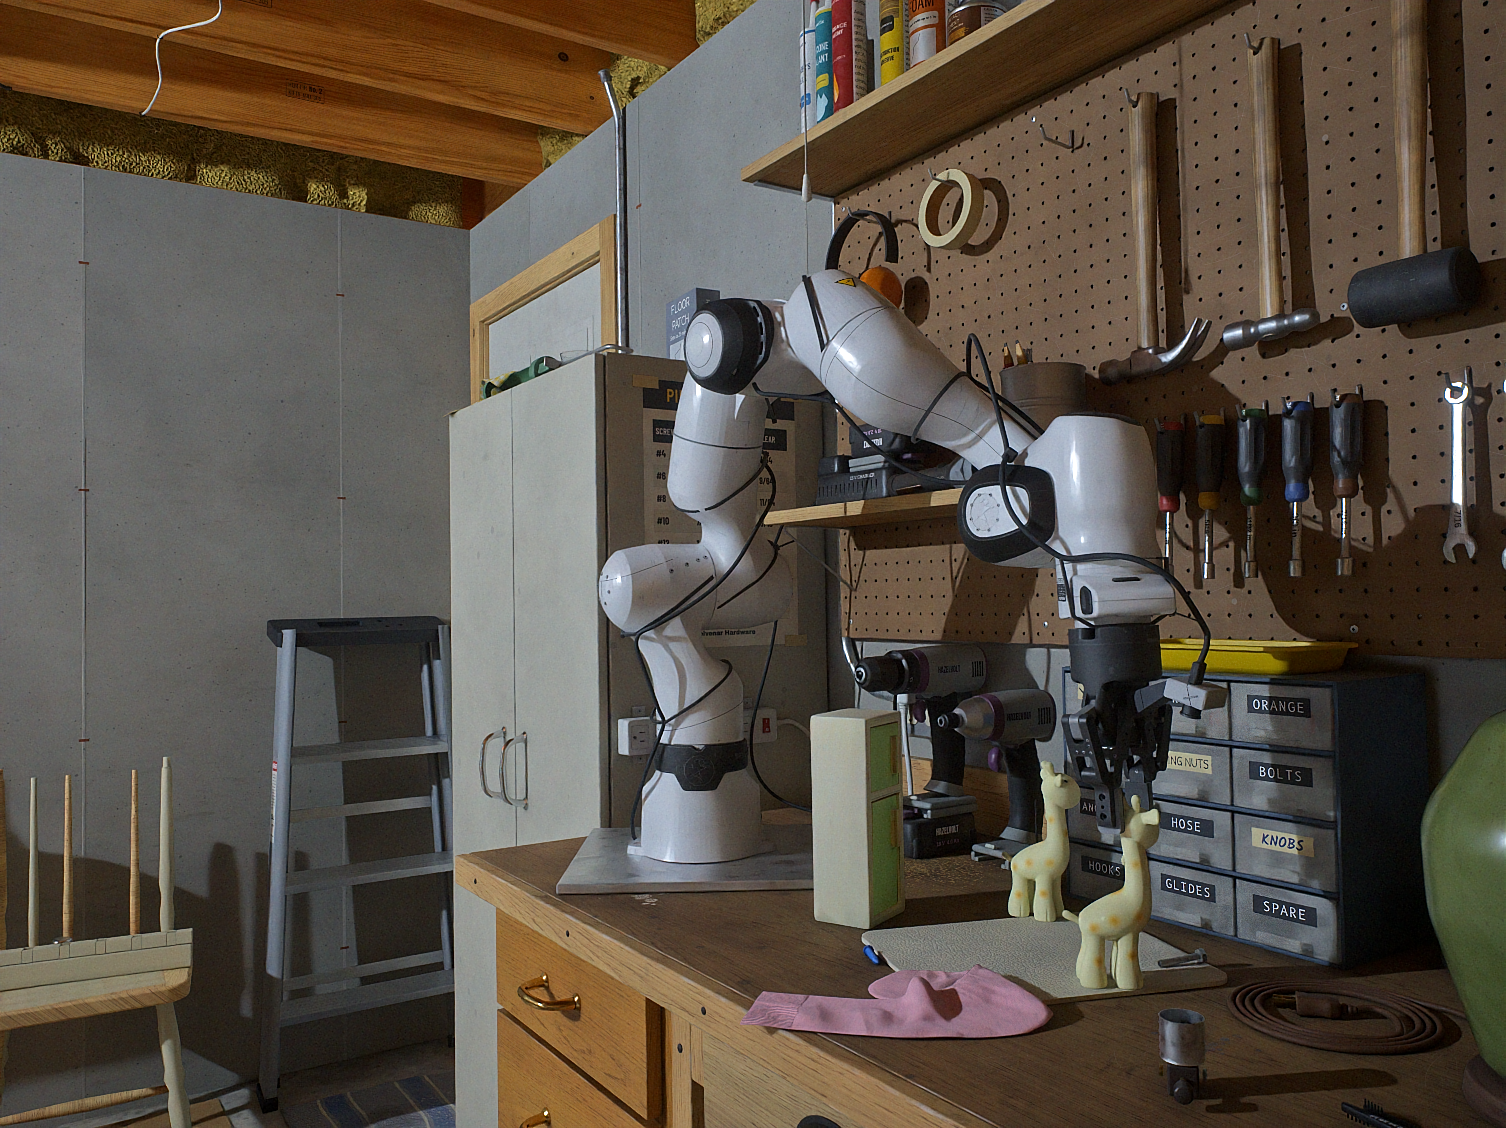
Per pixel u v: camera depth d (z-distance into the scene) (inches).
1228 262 49.98
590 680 67.16
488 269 128.05
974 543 40.82
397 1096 112.60
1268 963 40.21
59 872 108.84
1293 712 40.77
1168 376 52.53
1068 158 57.46
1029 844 55.63
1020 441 45.23
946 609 64.78
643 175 97.38
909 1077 31.23
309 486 122.41
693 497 54.35
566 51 104.95
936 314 65.51
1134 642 37.48
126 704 112.35
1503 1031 27.55
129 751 112.36
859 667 56.92
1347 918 39.43
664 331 94.28
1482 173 41.44
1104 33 52.81
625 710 67.16
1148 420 54.65
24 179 109.09
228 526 117.92
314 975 117.75
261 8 90.56
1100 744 37.10
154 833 113.32
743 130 84.35
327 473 123.47
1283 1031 33.55
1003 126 61.17
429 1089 113.91
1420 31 41.69
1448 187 42.41
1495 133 41.09
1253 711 42.06
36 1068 107.33
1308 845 40.29
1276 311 46.32
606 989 48.55
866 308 45.77
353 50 94.39
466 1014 84.75
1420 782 42.35
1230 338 47.70
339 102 109.33
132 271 113.85
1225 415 50.09
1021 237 60.09
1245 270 49.30
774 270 80.96
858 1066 32.04
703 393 53.24
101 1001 90.48
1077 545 38.19
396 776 126.46
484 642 81.74
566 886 51.02
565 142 114.33
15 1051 106.47
